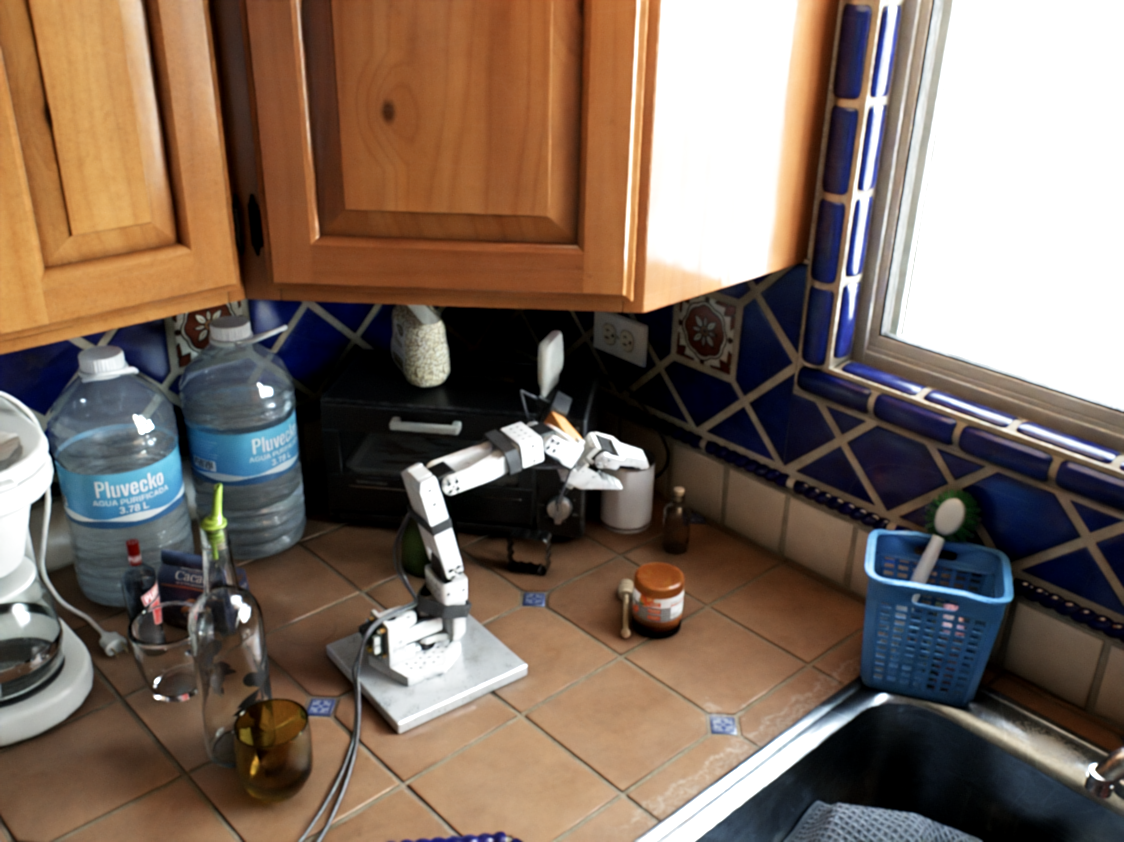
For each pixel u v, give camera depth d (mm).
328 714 1305
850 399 1449
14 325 1095
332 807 1173
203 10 1118
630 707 1326
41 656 1256
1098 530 1262
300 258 1234
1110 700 1309
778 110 1311
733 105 1253
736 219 1327
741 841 1210
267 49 1139
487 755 1248
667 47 1151
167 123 1134
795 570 1606
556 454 1336
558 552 1631
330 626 1458
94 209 1110
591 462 1380
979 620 1265
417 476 1266
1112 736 1302
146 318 1207
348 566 1586
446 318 1893
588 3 1109
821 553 1572
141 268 1162
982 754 1294
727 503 1683
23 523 1212
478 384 1656
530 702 1330
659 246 1248
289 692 1338
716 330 1600
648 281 1255
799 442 1544
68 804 1172
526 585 1552
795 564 1616
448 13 1117
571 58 1139
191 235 1187
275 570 1574
